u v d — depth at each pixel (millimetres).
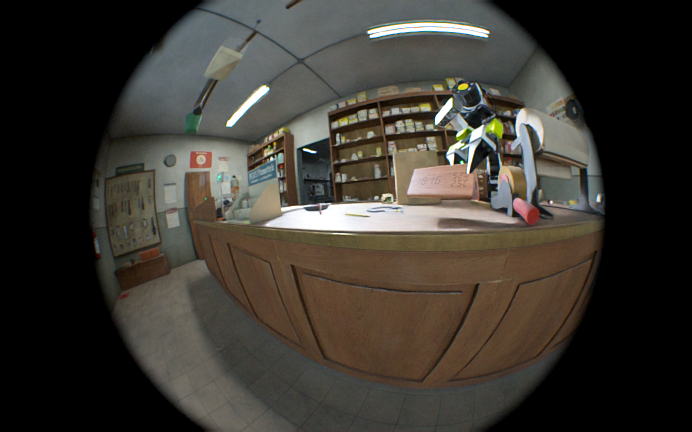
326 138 2471
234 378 302
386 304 299
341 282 346
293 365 543
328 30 679
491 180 379
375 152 2150
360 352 376
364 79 1673
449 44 600
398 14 388
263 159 2965
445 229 208
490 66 583
